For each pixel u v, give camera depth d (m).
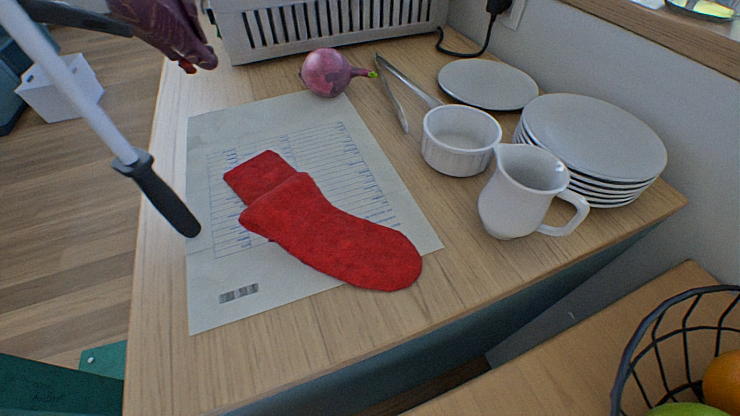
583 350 0.278
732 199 0.300
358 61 0.528
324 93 0.419
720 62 0.272
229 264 0.274
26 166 1.680
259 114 0.425
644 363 0.269
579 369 0.268
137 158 0.216
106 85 2.293
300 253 0.269
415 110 0.429
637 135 0.321
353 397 0.465
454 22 0.655
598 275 0.500
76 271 1.236
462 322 0.291
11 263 1.256
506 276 0.267
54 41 2.521
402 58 0.536
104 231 1.374
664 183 0.340
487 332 0.463
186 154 0.372
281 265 0.274
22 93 1.774
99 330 1.078
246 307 0.248
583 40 0.404
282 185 0.278
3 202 1.494
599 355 0.275
